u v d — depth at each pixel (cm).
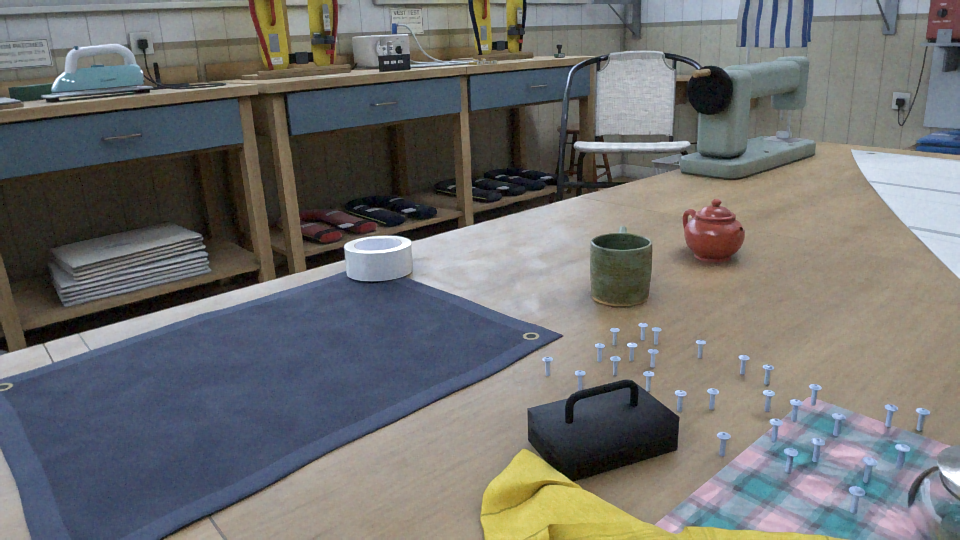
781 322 88.0
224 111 228.1
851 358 77.5
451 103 291.5
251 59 290.5
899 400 68.2
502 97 310.2
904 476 56.5
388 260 108.6
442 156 371.6
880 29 332.9
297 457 63.7
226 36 281.2
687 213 118.5
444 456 63.2
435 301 100.6
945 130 321.9
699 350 79.2
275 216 314.1
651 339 85.1
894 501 53.5
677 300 96.9
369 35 306.3
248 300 104.7
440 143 368.8
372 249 117.1
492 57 336.5
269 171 307.3
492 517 54.3
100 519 55.9
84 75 210.3
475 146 385.8
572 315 93.6
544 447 60.8
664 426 60.9
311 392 75.8
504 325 91.0
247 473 61.5
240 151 240.4
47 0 238.9
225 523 55.2
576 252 120.3
